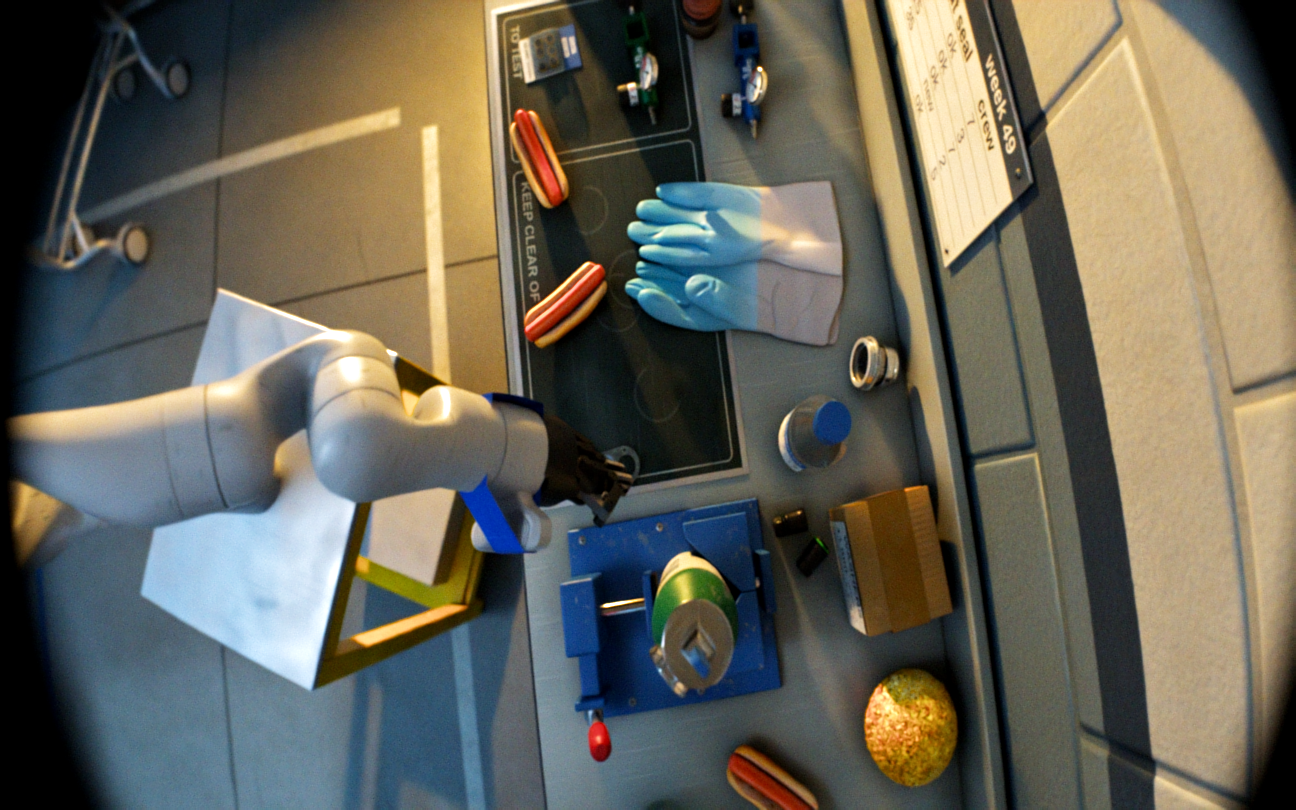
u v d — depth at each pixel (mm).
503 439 496
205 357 930
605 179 837
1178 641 380
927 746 646
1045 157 481
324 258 1801
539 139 822
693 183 824
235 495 357
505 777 1598
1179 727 379
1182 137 333
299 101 1875
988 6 522
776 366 797
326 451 371
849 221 818
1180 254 350
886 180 771
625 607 705
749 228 799
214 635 873
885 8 762
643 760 742
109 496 309
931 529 686
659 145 840
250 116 1878
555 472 548
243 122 1876
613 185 836
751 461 783
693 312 800
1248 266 296
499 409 507
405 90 1861
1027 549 584
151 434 322
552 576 774
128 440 315
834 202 820
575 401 800
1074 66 426
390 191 1819
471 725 1617
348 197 1823
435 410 461
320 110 1867
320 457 373
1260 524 302
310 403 388
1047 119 475
